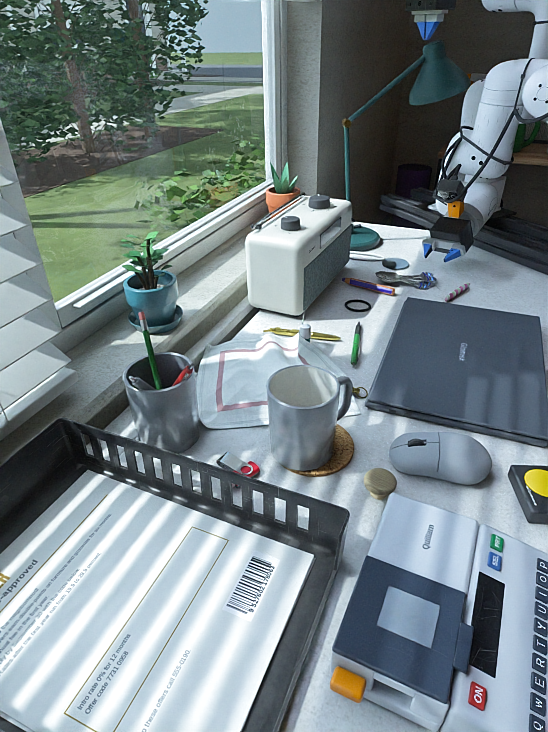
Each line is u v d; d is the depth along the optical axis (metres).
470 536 0.444
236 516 0.521
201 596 0.446
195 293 0.882
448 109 1.971
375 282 1.006
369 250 1.150
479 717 0.331
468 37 1.829
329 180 1.405
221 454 0.605
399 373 0.707
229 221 1.102
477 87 1.086
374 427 0.641
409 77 1.968
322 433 0.544
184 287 0.904
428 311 0.859
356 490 0.555
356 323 0.868
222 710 0.371
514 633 0.380
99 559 0.479
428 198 1.382
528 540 0.497
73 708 0.373
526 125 1.827
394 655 0.355
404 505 0.474
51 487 0.561
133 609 0.437
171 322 0.782
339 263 0.992
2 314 0.528
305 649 0.402
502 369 0.711
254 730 0.363
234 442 0.623
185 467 0.518
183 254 0.951
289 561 0.473
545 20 0.933
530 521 0.511
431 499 0.542
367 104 1.039
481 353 0.746
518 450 0.602
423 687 0.338
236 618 0.428
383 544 0.438
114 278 0.791
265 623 0.424
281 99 1.206
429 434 0.577
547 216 2.024
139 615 0.432
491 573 0.417
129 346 0.737
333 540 0.478
